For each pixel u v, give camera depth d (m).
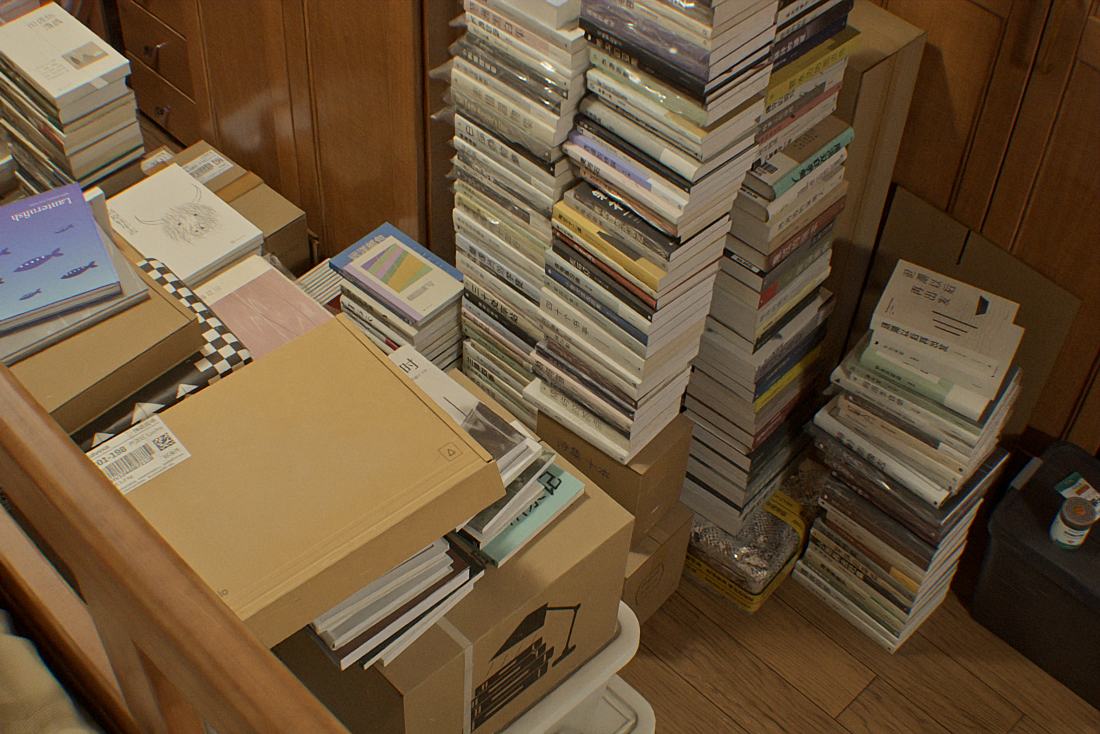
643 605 2.475
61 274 1.586
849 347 2.772
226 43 2.717
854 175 2.354
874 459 2.295
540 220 2.103
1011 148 2.272
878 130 2.326
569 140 1.996
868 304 2.682
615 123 1.928
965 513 2.315
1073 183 2.222
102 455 1.492
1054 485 2.400
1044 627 2.400
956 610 2.566
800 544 2.552
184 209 1.915
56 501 0.531
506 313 2.303
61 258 1.604
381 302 2.397
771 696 2.435
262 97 2.722
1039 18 2.095
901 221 2.529
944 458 2.204
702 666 2.473
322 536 1.439
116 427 1.597
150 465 1.487
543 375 2.241
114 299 1.590
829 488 2.398
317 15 2.412
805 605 2.567
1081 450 2.448
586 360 2.157
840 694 2.441
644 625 2.528
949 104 2.332
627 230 1.978
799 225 2.123
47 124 1.949
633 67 1.854
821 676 2.465
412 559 1.501
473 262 2.297
